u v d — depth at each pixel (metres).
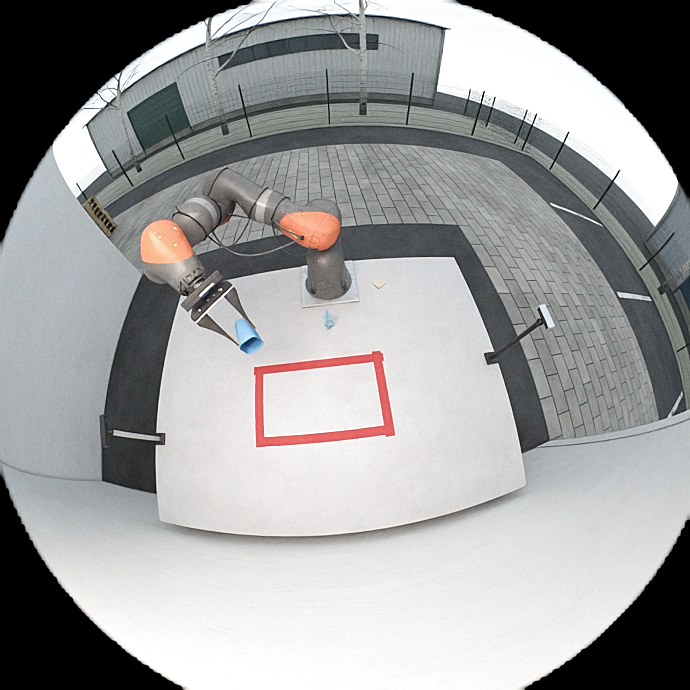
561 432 1.505
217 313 1.046
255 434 0.826
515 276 2.177
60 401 0.961
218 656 0.112
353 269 1.122
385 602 0.324
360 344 0.975
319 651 0.180
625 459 0.472
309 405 0.874
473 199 2.828
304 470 0.779
